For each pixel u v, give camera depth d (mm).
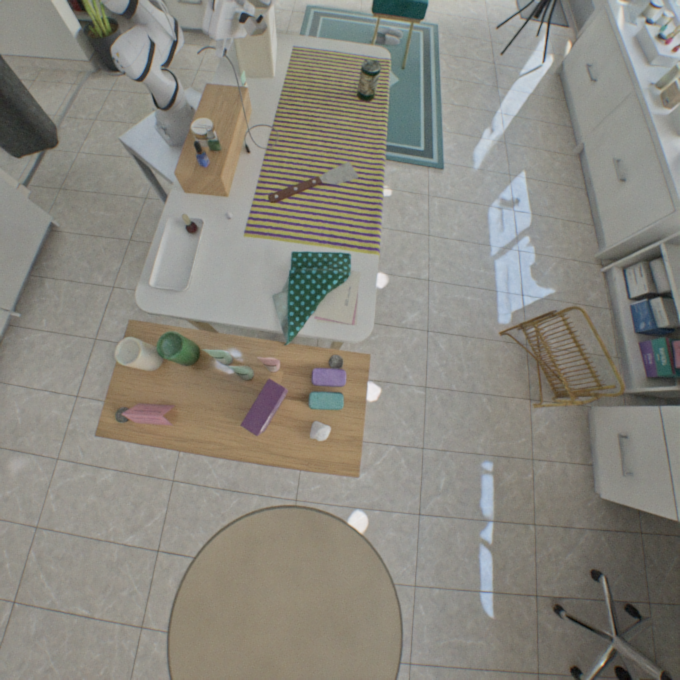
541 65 2351
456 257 1755
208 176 847
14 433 1371
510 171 1977
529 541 1326
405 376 1538
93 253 1670
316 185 943
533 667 1177
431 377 1541
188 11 2098
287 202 932
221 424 745
